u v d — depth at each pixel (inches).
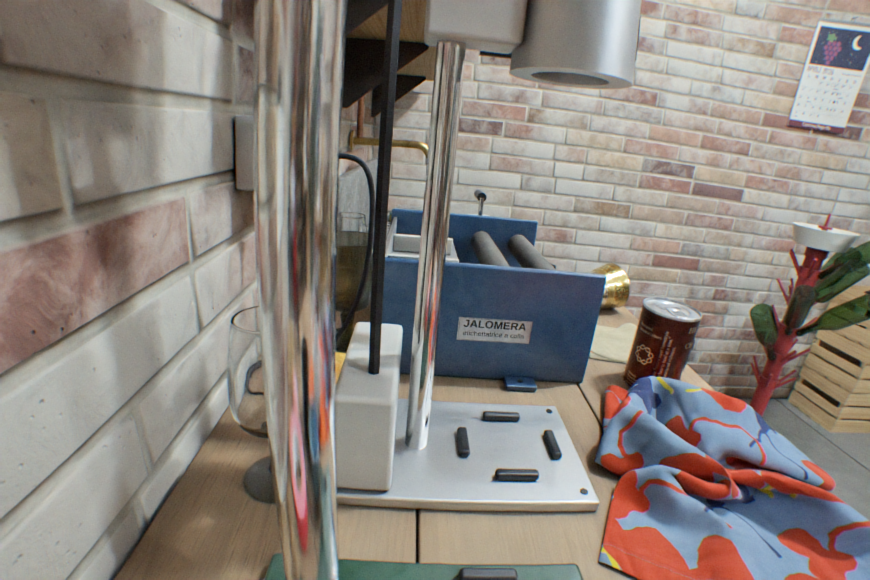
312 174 5.00
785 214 75.53
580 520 13.76
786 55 65.87
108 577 10.44
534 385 21.34
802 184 73.52
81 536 9.41
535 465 15.62
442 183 12.79
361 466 13.37
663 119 69.68
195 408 15.60
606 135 70.55
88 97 8.99
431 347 14.65
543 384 22.09
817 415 81.52
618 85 12.04
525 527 13.41
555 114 69.29
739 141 70.88
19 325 7.56
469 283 20.34
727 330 83.77
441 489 14.19
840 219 76.03
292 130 4.76
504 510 13.92
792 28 64.42
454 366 21.81
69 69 8.26
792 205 74.90
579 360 21.88
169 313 13.41
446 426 17.51
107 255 10.08
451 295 20.53
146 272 11.89
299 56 4.50
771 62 66.25
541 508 13.95
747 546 12.02
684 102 68.55
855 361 86.20
